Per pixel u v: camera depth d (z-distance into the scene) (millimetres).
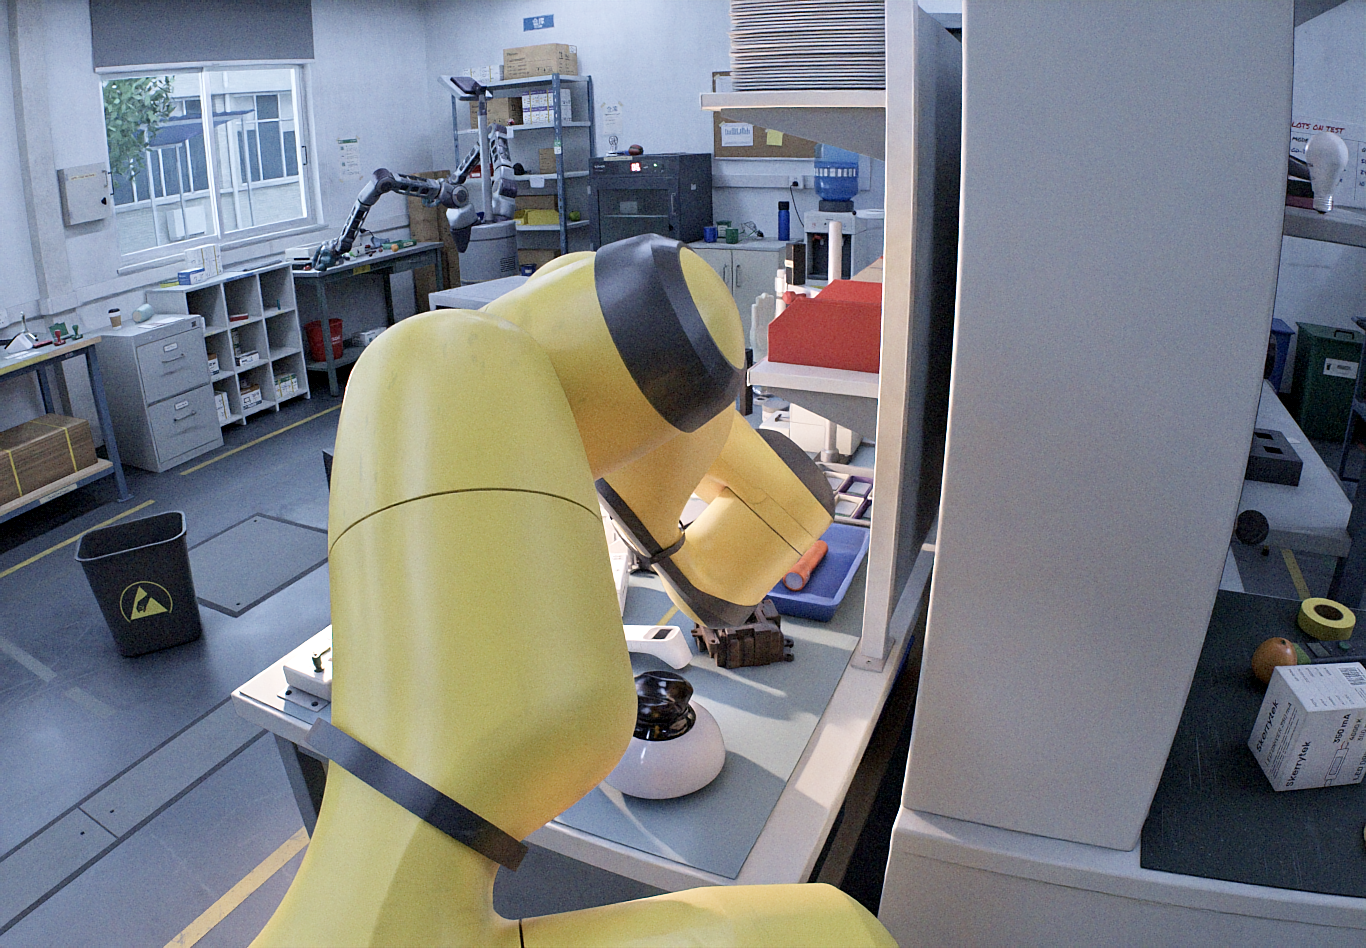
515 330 353
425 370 320
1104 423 501
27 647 2474
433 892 232
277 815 1847
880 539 1019
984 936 661
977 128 472
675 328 389
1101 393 496
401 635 269
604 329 395
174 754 2027
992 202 485
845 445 1732
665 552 688
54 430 3392
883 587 1039
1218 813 614
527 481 303
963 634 594
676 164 4986
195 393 4141
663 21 5202
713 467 764
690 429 431
